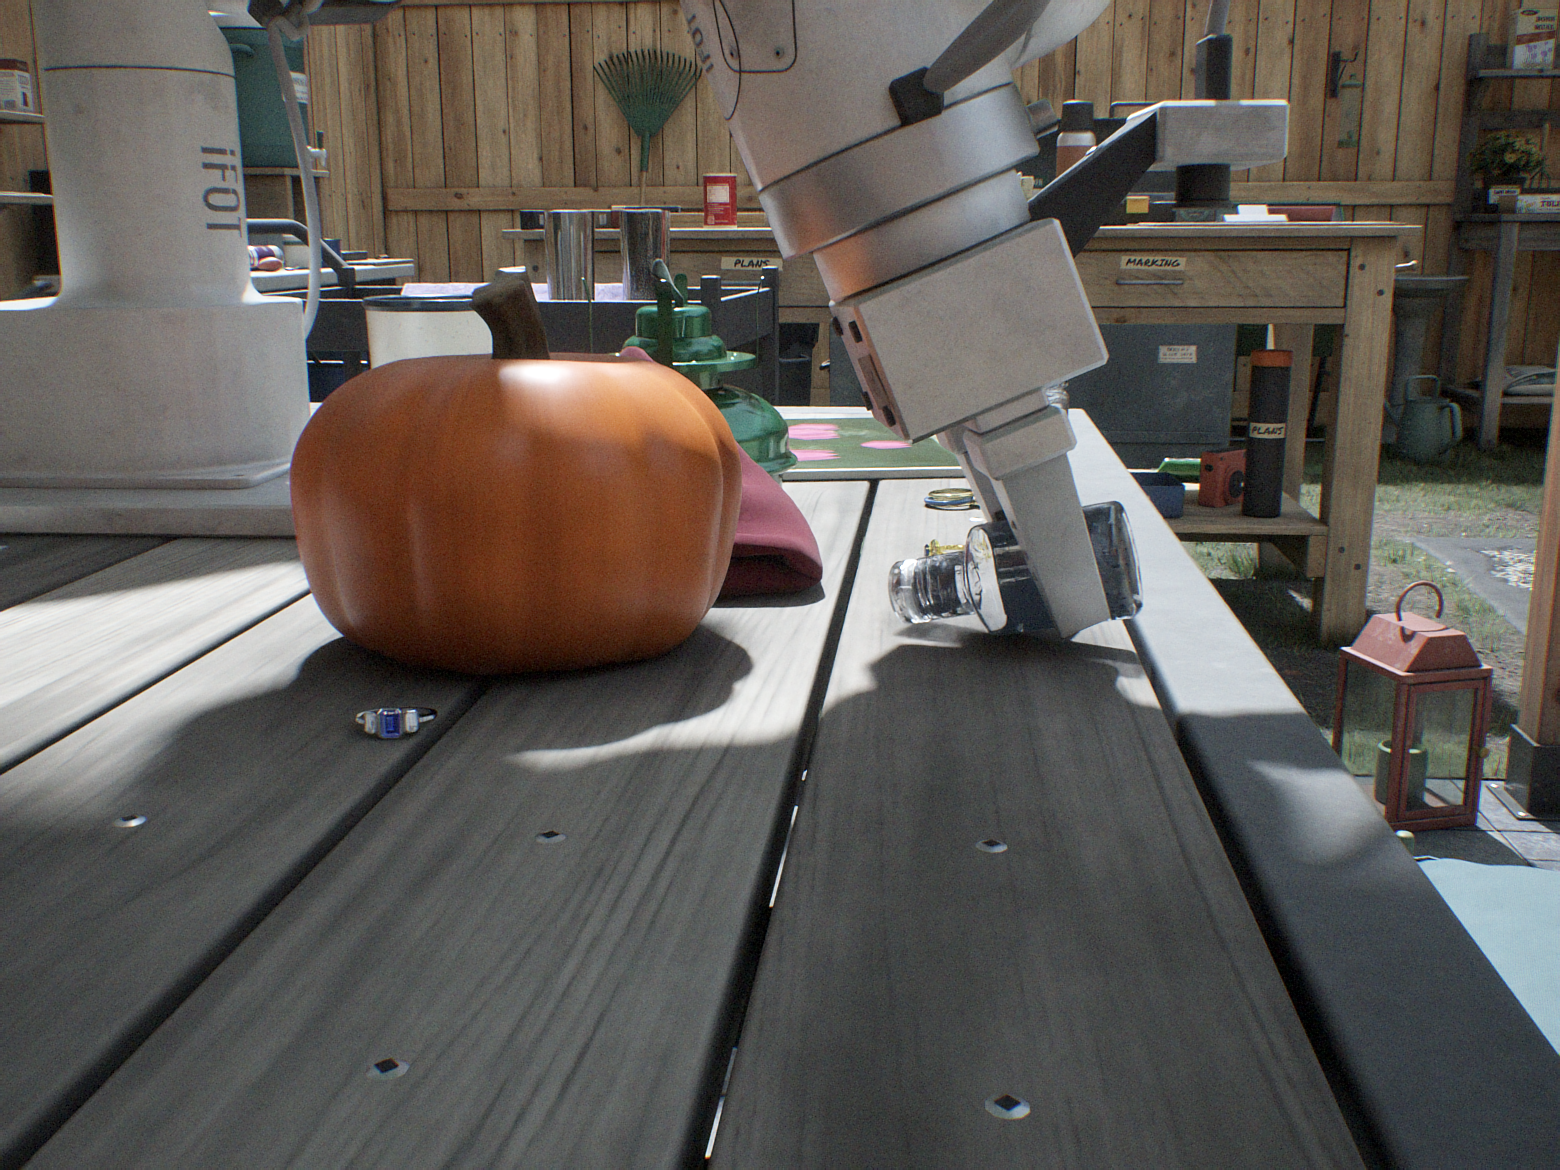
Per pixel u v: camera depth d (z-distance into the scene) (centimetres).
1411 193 605.2
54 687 41.9
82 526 61.9
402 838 31.5
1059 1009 24.4
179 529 61.6
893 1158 20.6
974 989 25.1
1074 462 79.8
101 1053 23.5
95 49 63.5
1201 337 460.1
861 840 31.1
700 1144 22.8
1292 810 32.6
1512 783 233.0
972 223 40.7
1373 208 609.6
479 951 26.6
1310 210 334.9
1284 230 299.6
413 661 42.0
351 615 41.9
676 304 64.9
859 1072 22.6
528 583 40.1
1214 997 24.8
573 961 26.2
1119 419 468.2
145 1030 24.7
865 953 26.3
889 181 39.5
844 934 27.0
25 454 65.3
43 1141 21.9
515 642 40.7
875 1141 20.9
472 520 39.2
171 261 65.9
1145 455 469.8
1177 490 322.5
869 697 40.5
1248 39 600.6
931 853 30.5
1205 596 51.2
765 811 32.8
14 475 65.4
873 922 27.5
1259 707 39.5
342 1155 20.8
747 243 314.9
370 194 637.1
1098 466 78.5
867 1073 22.6
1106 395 467.0
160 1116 21.7
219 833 31.7
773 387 225.7
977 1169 20.3
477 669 41.4
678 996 25.0
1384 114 601.4
